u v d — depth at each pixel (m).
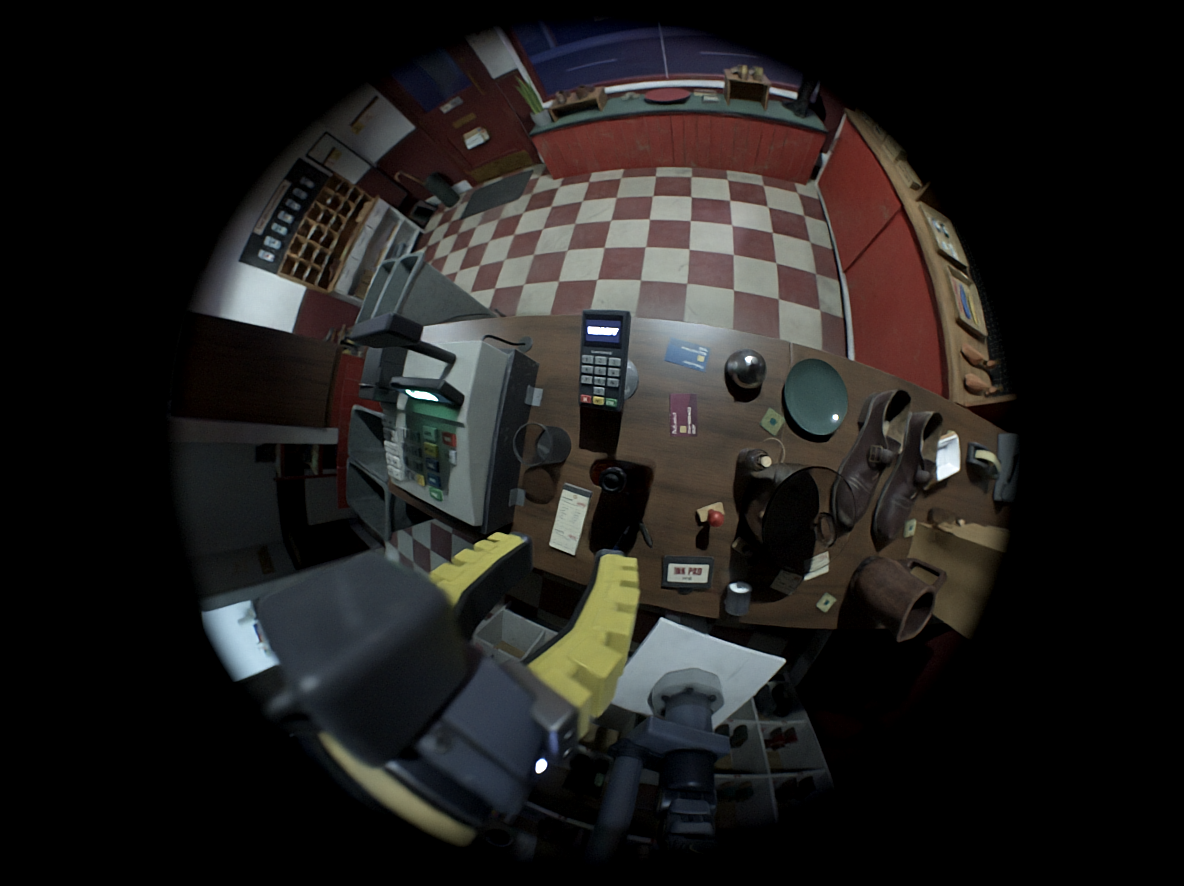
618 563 0.099
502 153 1.519
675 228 1.312
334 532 2.025
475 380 0.385
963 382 0.270
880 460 0.270
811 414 0.378
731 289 1.222
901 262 0.439
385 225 1.785
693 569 0.433
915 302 0.426
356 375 1.132
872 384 0.330
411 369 0.435
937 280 0.273
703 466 0.448
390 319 0.215
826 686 0.662
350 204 1.238
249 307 0.810
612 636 0.060
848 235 0.740
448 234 2.005
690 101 0.710
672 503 0.464
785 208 1.049
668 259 1.334
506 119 1.100
